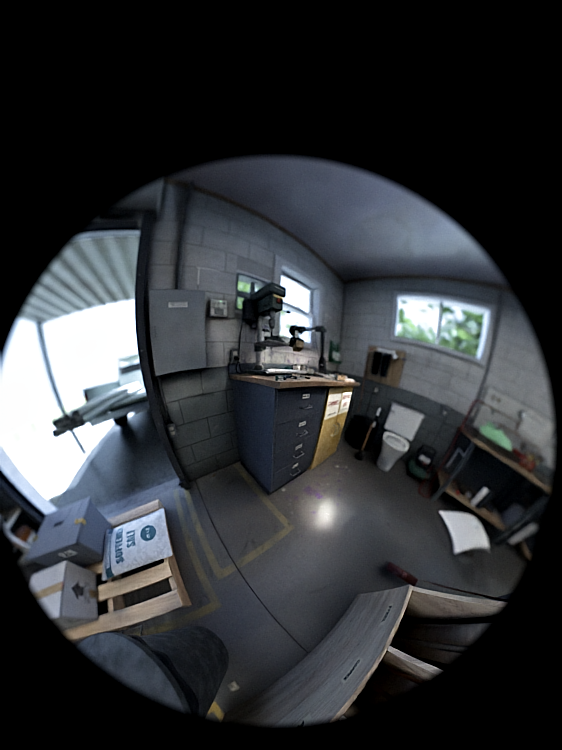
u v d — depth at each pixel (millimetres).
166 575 422
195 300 529
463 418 713
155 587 391
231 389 1110
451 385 753
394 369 1296
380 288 888
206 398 1002
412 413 1173
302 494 1171
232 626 323
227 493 1145
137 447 1622
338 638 211
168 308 463
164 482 1151
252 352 1061
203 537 774
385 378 1445
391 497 1054
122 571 301
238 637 274
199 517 907
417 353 973
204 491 1134
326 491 1194
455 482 776
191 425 1012
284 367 1323
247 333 944
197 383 901
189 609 353
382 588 424
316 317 1275
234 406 1137
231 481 1271
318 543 782
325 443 1364
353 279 1053
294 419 872
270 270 698
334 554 699
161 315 461
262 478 1129
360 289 1090
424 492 1020
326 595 475
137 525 540
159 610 250
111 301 680
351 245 480
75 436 1029
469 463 695
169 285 415
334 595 467
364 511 970
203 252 373
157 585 406
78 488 701
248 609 418
